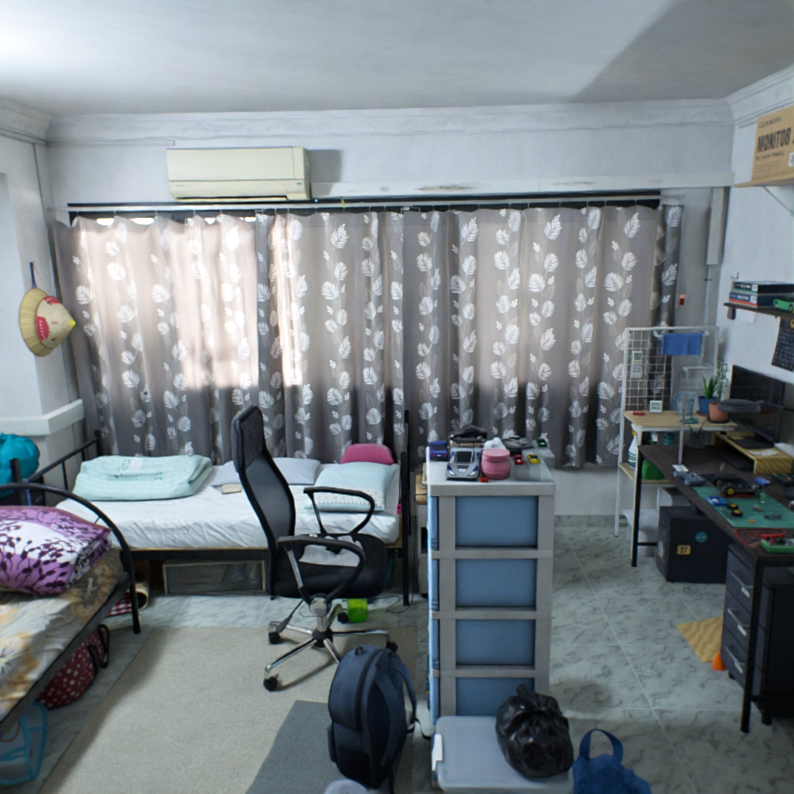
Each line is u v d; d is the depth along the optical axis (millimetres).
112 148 4095
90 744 2649
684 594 3664
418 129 3994
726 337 4084
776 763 2506
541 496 2130
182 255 4105
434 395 4277
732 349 4009
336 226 4056
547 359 4249
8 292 3852
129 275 4187
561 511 4522
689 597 3634
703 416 4037
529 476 2181
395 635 3310
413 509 4550
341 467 3915
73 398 4362
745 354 3853
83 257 4175
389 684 2358
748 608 2719
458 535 2191
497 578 2219
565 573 3908
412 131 4003
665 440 4145
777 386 3265
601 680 2966
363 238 4055
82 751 2614
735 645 2839
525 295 4156
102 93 3410
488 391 4282
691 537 3713
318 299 4178
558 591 3710
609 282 4087
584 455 4402
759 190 3689
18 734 2449
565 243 4029
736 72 3253
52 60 2816
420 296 4139
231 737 2664
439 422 4285
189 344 4243
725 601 2920
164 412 4394
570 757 2021
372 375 4273
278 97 3535
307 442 4347
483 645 2275
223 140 4065
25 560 2766
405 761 2517
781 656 2611
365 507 3498
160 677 3041
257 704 2846
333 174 4089
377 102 3699
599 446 4350
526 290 4146
